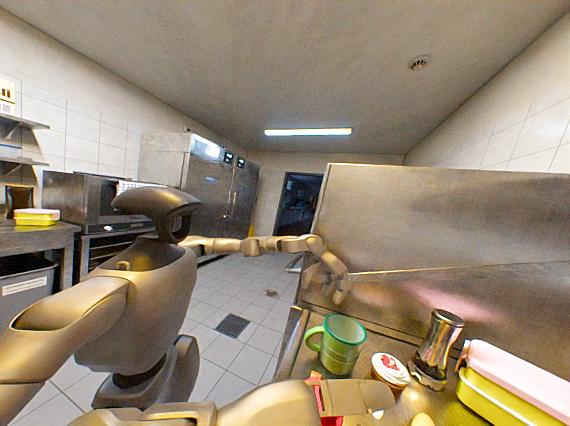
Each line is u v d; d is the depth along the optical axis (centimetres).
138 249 32.5
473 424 29.2
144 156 182.0
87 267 124.3
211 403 14.1
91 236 121.7
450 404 32.0
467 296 41.1
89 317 20.3
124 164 177.3
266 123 221.5
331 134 231.4
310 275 41.2
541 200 36.0
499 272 38.6
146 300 27.9
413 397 32.4
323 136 241.5
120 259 30.6
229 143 310.6
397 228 45.1
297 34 98.6
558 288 36.0
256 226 370.9
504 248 38.4
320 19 89.2
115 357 28.6
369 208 47.0
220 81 148.7
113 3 93.7
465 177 39.9
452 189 40.8
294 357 36.1
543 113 71.9
